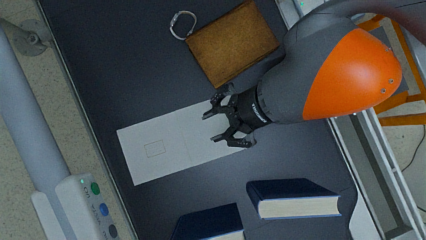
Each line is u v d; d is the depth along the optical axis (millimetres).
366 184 1144
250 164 830
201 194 828
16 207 1700
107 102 833
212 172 829
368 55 391
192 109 824
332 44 406
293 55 447
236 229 600
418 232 903
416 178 1563
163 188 827
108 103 833
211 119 825
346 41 402
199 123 823
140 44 838
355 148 1104
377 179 1037
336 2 403
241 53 790
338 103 421
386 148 912
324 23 419
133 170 814
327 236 825
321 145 832
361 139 1028
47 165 433
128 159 813
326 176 829
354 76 394
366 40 403
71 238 428
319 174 829
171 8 840
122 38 838
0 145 1708
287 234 825
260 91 514
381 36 1405
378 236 883
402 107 1719
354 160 1164
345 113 438
